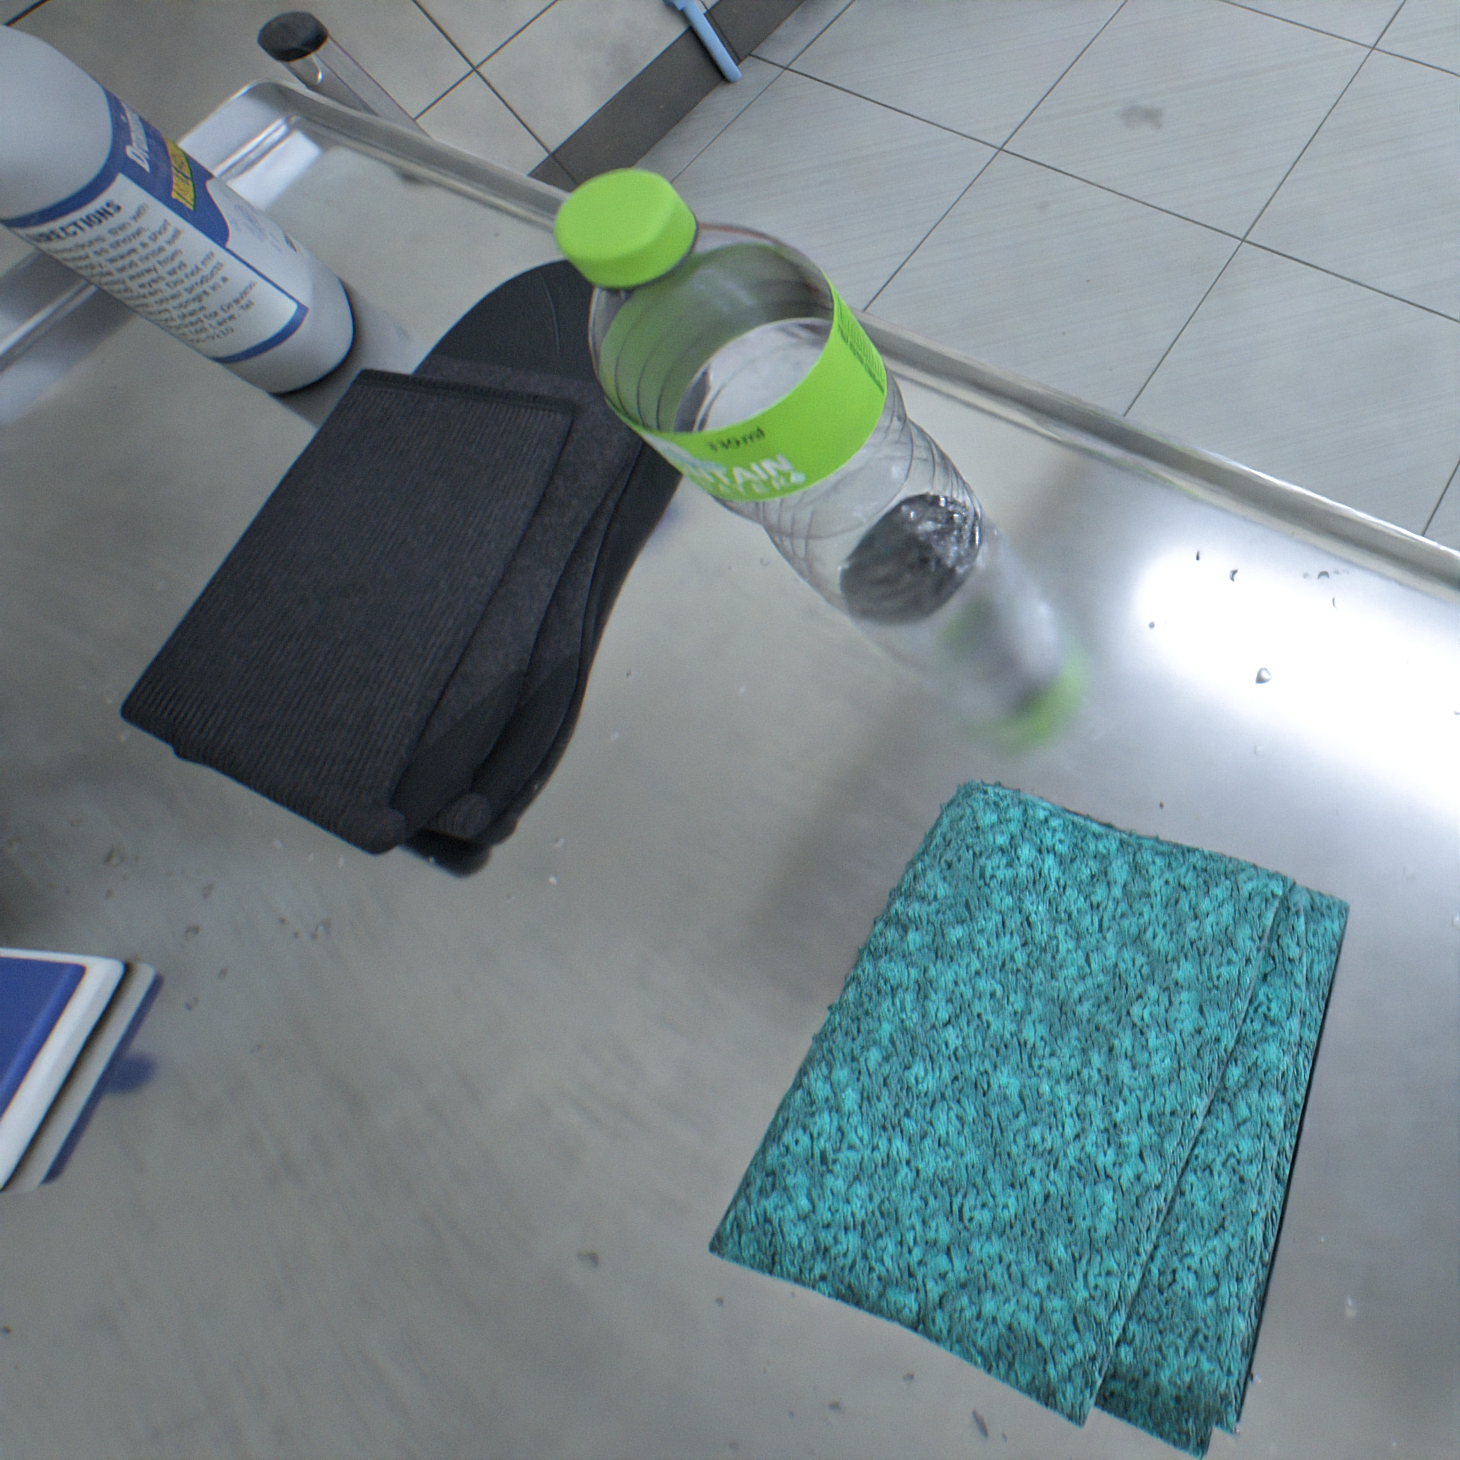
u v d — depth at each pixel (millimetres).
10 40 415
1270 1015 362
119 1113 376
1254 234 1627
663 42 1709
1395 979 381
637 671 445
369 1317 346
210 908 407
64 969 382
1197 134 1728
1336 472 1433
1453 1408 326
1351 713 426
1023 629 448
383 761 403
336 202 574
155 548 480
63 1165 369
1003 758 423
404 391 481
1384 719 425
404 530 449
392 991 391
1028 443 490
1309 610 447
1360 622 444
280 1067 381
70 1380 341
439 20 1430
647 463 492
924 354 497
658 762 427
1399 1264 343
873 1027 347
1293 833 406
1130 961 367
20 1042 371
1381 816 408
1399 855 401
